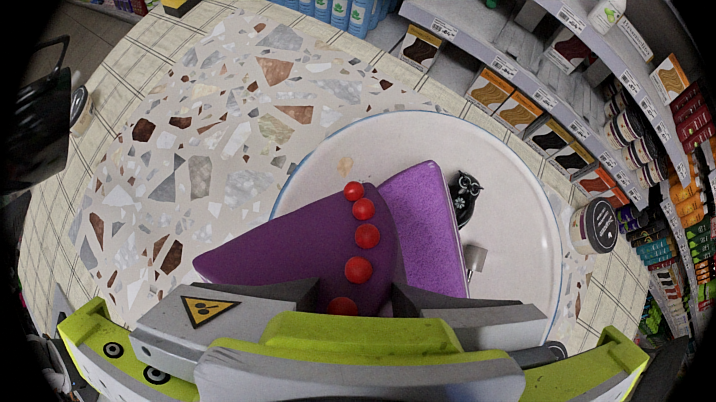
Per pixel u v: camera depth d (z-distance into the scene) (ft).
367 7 2.314
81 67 3.947
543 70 1.987
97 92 1.186
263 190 1.196
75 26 4.303
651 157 1.573
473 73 2.844
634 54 1.362
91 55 4.074
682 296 2.074
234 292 0.282
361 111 1.353
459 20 1.983
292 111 1.307
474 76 2.780
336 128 1.312
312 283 0.397
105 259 0.985
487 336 0.236
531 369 0.210
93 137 1.118
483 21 2.038
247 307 0.242
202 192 1.154
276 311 0.243
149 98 1.227
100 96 1.184
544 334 0.877
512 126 2.574
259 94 1.309
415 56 2.533
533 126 2.551
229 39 1.380
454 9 2.021
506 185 1.089
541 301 0.954
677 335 2.442
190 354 0.165
